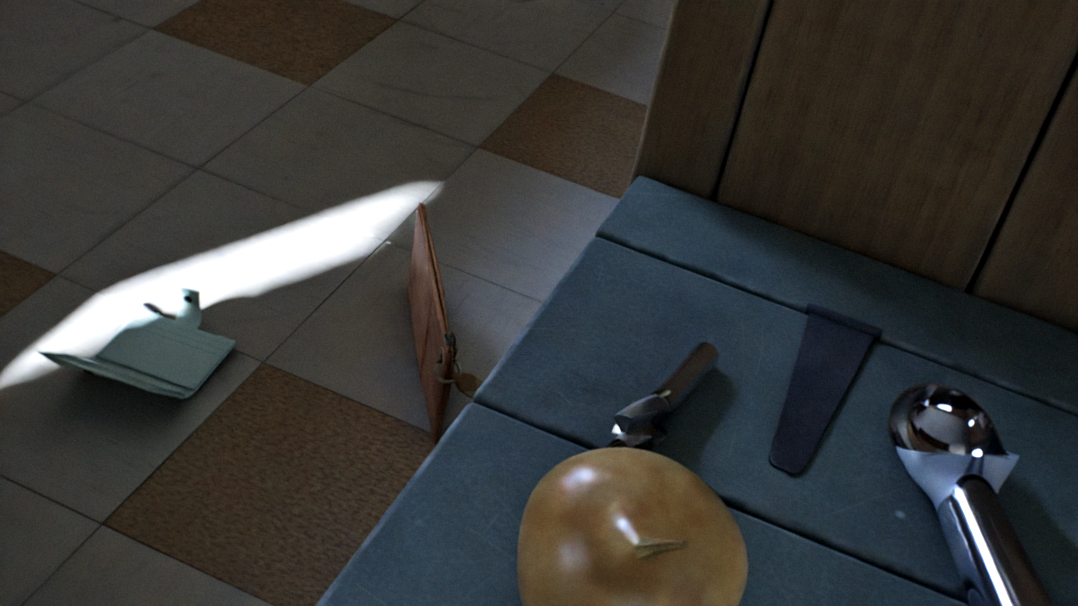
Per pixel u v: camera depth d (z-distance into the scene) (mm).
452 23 1749
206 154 1412
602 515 396
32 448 1044
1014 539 463
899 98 595
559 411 517
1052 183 589
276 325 1210
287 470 1071
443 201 1413
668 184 670
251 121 1478
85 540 982
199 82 1527
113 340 1135
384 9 1750
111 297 1204
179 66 1549
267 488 1052
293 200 1370
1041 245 607
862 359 572
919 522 500
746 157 643
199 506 1025
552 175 1490
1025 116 576
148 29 1607
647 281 595
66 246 1251
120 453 1055
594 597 392
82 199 1314
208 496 1035
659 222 635
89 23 1596
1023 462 537
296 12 1704
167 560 979
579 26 1803
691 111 641
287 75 1572
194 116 1468
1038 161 586
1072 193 588
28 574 949
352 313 1241
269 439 1095
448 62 1662
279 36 1646
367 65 1622
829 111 612
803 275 619
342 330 1219
